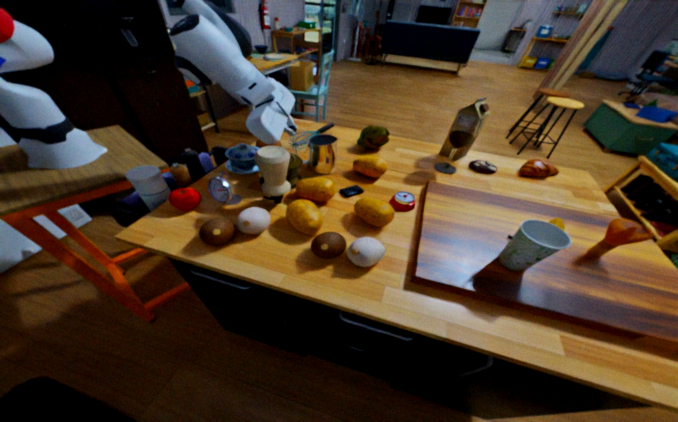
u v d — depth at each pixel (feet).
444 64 19.332
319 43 10.416
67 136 2.452
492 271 1.702
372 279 1.697
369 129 2.906
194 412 3.247
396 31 18.076
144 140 5.773
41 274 4.557
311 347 3.673
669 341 1.417
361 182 2.565
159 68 5.403
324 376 3.649
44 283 4.431
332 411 3.350
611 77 22.065
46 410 3.141
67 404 3.200
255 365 3.695
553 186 2.756
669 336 1.435
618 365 1.385
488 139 10.563
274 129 2.010
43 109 2.237
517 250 1.601
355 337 2.900
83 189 2.343
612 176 8.842
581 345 1.454
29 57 2.052
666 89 16.099
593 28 10.758
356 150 3.081
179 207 1.991
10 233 4.410
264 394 3.440
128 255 4.495
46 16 3.671
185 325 4.055
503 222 2.098
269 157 1.775
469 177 2.781
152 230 1.892
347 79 16.412
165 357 3.694
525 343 1.441
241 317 3.032
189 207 2.026
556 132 11.720
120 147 2.925
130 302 3.510
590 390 1.741
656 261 1.877
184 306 4.290
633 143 9.776
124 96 4.975
